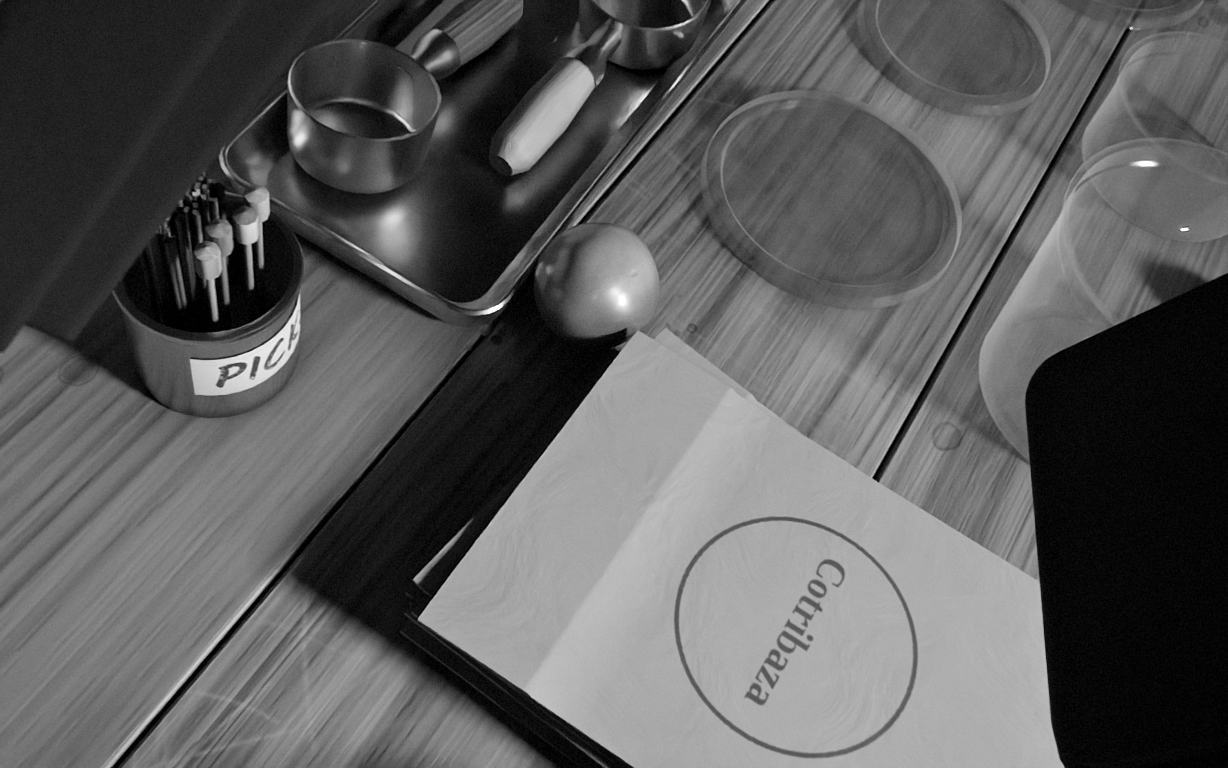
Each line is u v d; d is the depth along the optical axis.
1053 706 0.082
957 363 0.549
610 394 0.471
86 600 0.430
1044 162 0.623
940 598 0.453
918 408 0.534
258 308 0.496
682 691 0.419
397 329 0.507
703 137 0.591
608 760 0.414
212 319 0.435
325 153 0.505
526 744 0.432
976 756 0.425
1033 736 0.433
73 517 0.444
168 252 0.418
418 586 0.426
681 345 0.494
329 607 0.444
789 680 0.427
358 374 0.493
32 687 0.412
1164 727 0.075
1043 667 0.447
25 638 0.420
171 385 0.455
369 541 0.459
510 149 0.537
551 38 0.600
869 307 0.555
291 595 0.444
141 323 0.425
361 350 0.499
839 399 0.528
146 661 0.423
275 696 0.425
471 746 0.428
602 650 0.421
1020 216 0.621
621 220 0.556
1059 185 0.617
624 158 0.575
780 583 0.445
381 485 0.471
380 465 0.475
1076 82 0.658
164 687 0.420
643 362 0.482
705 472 0.463
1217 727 0.072
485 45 0.570
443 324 0.512
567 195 0.553
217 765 0.410
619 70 0.598
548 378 0.508
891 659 0.438
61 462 0.453
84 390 0.469
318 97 0.542
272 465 0.467
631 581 0.435
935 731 0.427
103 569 0.436
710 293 0.545
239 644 0.432
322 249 0.520
